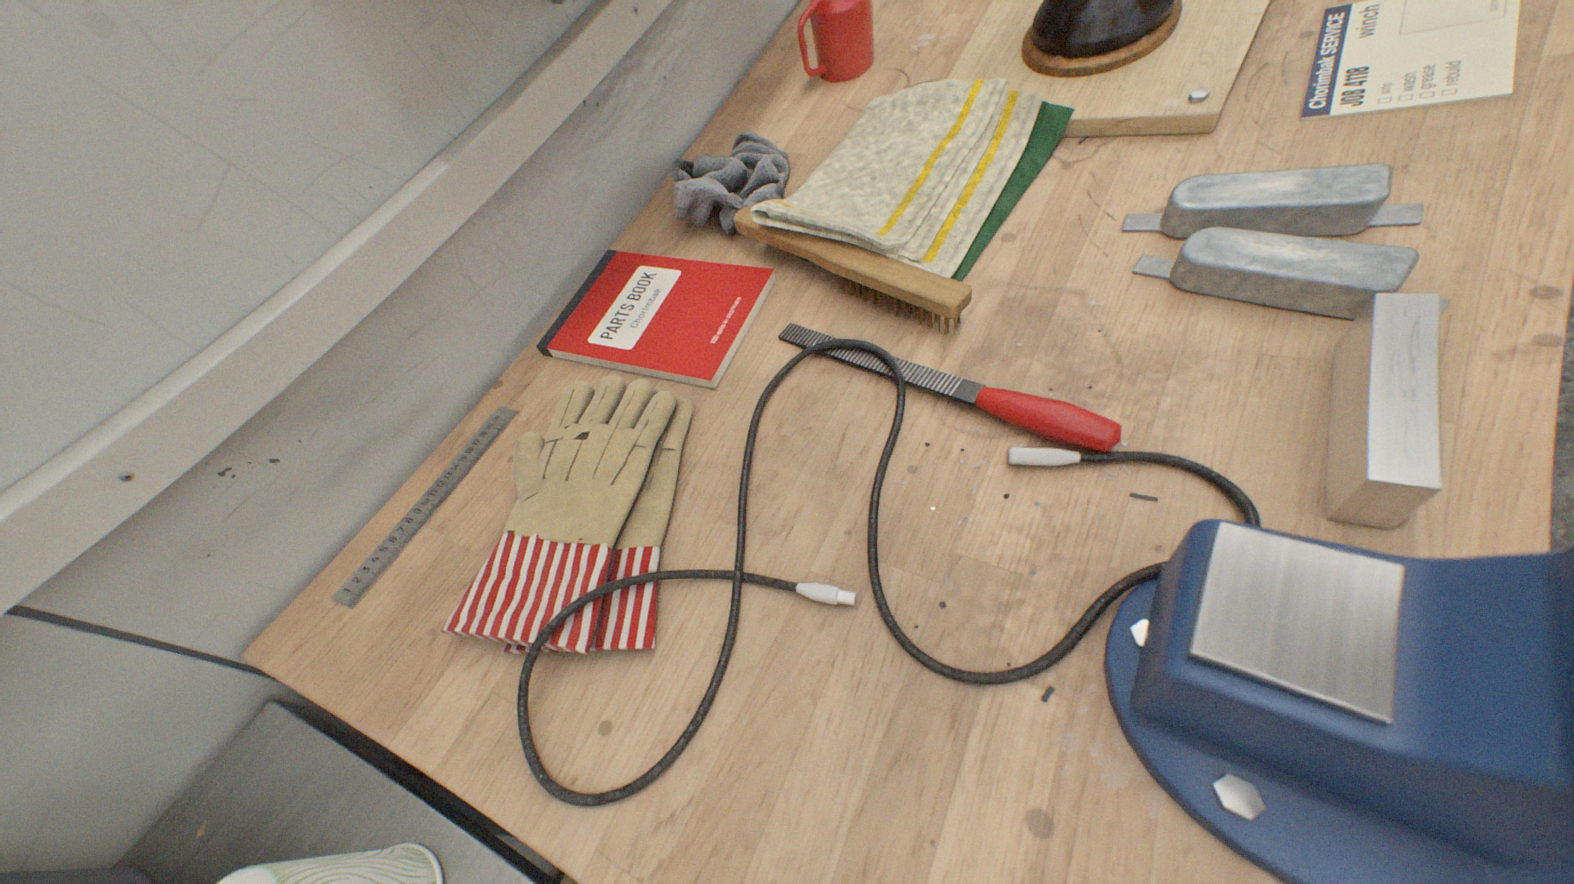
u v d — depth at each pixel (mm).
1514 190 509
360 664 515
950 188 628
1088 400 493
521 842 956
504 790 435
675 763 417
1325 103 596
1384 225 517
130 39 429
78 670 487
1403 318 424
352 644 527
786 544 484
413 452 628
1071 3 661
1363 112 581
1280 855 322
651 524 505
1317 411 450
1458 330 461
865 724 403
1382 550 398
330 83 506
